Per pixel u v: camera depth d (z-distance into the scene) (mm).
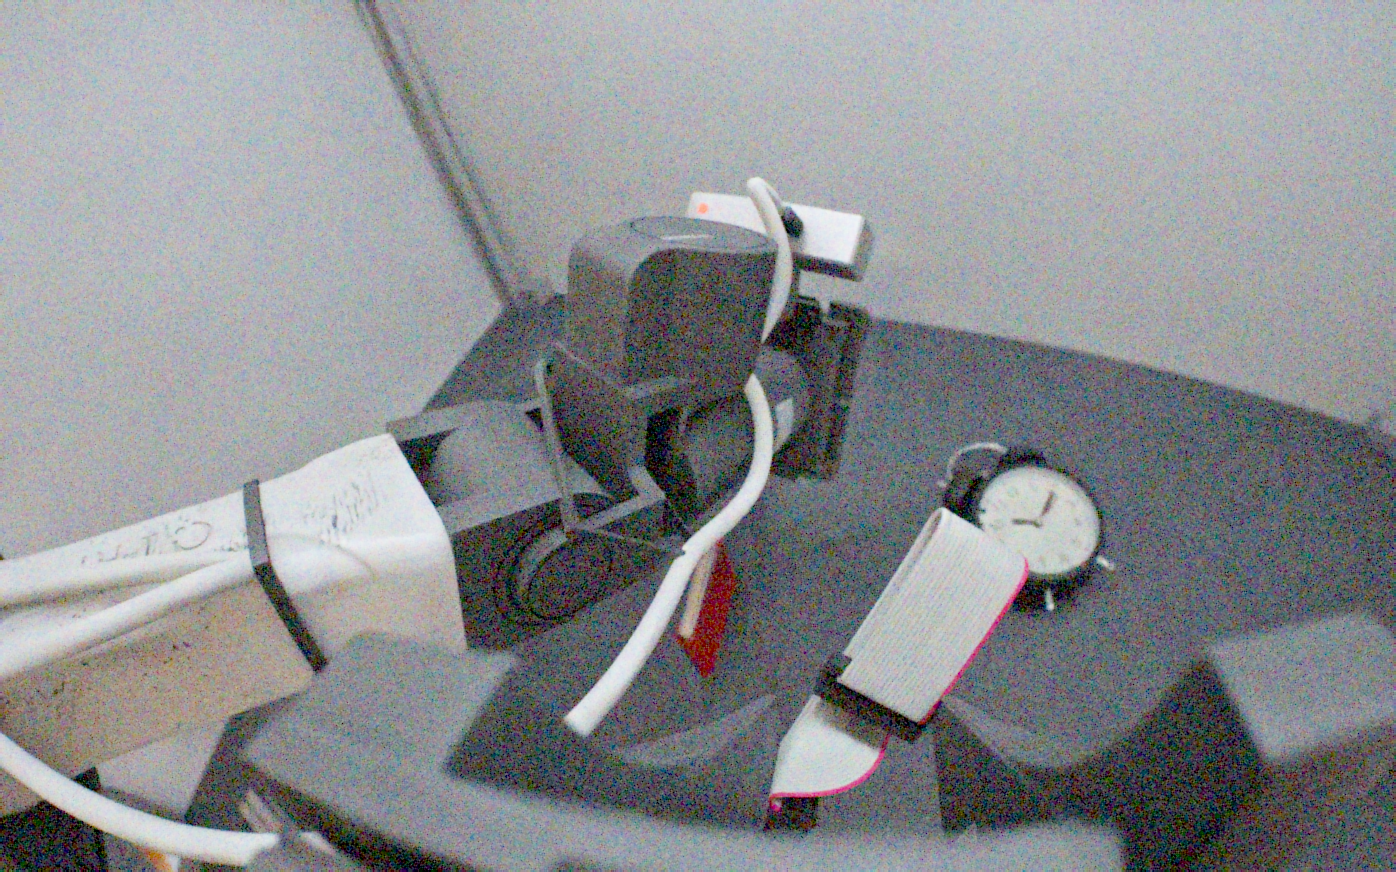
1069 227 441
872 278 599
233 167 400
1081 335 526
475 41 505
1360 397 346
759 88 466
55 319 267
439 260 702
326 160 501
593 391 187
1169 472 427
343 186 533
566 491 161
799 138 496
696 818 73
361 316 609
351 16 450
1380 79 142
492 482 162
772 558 483
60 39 172
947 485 443
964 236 506
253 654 116
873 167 490
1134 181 369
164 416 397
